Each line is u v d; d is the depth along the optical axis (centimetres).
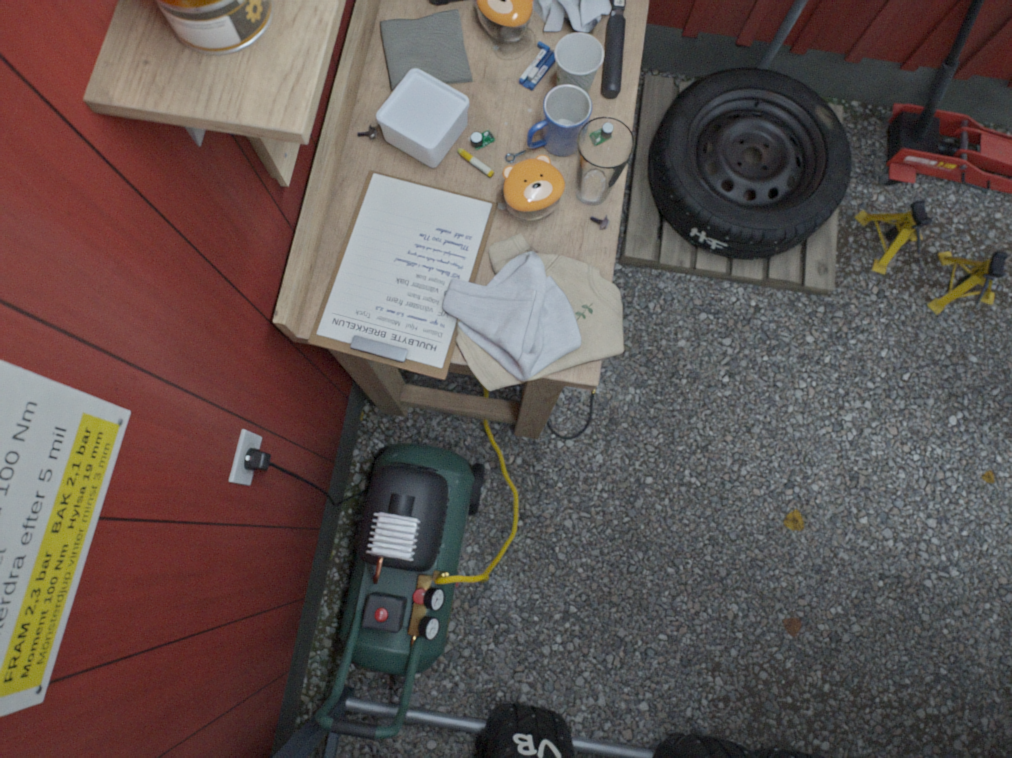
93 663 76.7
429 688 179.8
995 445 197.5
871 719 179.4
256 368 111.1
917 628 185.1
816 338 204.6
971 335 205.5
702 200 187.0
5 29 50.5
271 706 151.7
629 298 206.7
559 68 113.1
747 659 182.6
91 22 59.6
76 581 70.7
